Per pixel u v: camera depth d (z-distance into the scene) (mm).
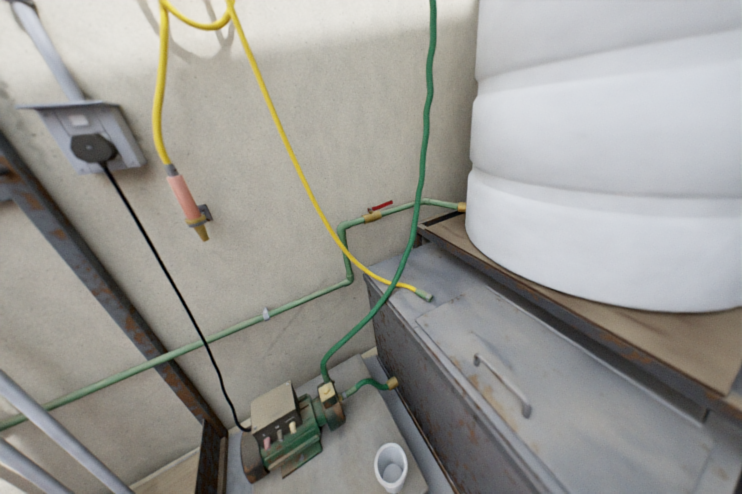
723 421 353
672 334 380
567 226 420
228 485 704
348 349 991
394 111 727
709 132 293
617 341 393
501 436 370
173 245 568
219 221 598
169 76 469
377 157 753
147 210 522
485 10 466
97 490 680
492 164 513
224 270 644
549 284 481
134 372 576
